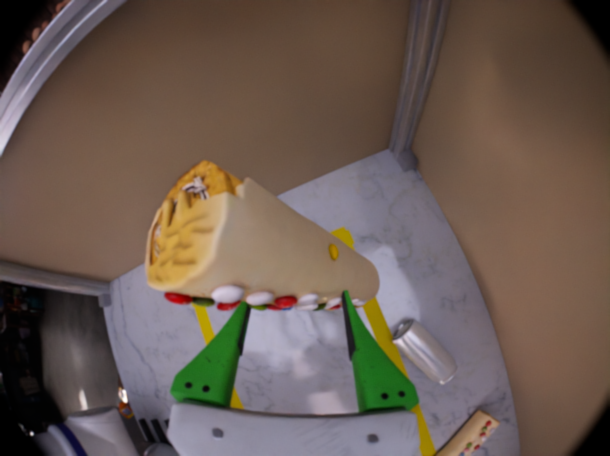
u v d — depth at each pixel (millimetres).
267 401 469
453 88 293
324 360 479
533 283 268
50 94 133
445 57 267
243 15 188
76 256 422
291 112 364
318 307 203
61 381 1468
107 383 1383
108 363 1435
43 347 1655
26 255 297
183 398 105
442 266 489
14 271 279
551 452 154
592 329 138
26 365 1470
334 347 484
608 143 86
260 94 307
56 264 397
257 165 460
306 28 230
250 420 91
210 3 159
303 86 321
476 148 313
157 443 425
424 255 503
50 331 1682
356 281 220
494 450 310
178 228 100
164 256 100
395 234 528
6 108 79
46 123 156
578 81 92
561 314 205
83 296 1674
